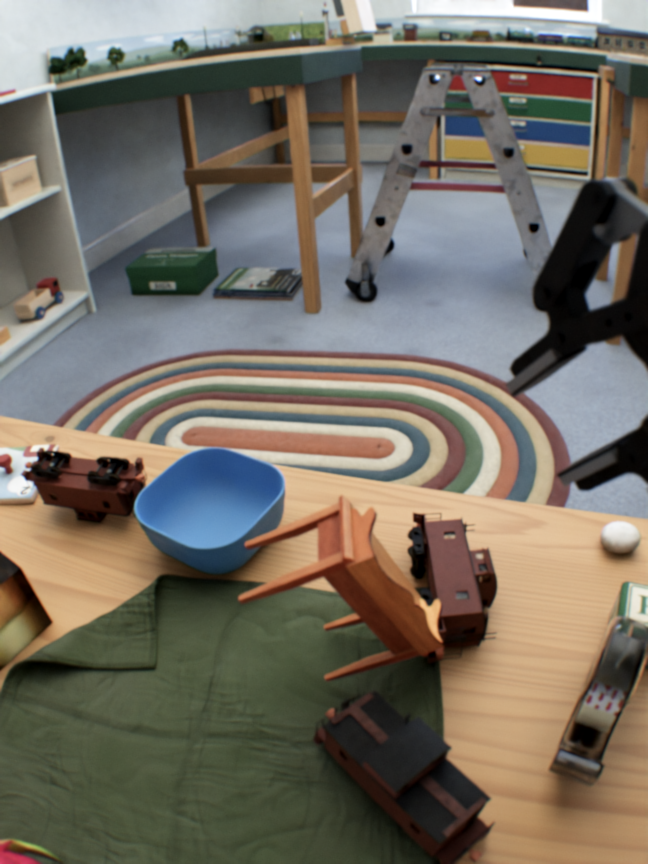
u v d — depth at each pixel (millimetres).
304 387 1620
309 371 1695
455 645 370
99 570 443
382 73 3670
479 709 335
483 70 1575
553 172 3319
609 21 3017
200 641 387
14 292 2131
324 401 1559
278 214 3035
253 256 2518
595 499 1209
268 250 2568
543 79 2988
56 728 329
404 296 2082
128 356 1851
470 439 1394
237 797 295
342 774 306
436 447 1378
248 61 1555
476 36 3049
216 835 275
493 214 2874
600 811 270
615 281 1643
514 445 1369
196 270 2154
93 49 2208
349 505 317
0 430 611
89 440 586
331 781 303
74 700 347
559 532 449
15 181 1720
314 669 366
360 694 350
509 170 1739
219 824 281
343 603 408
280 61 1533
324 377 1657
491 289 2104
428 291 2109
